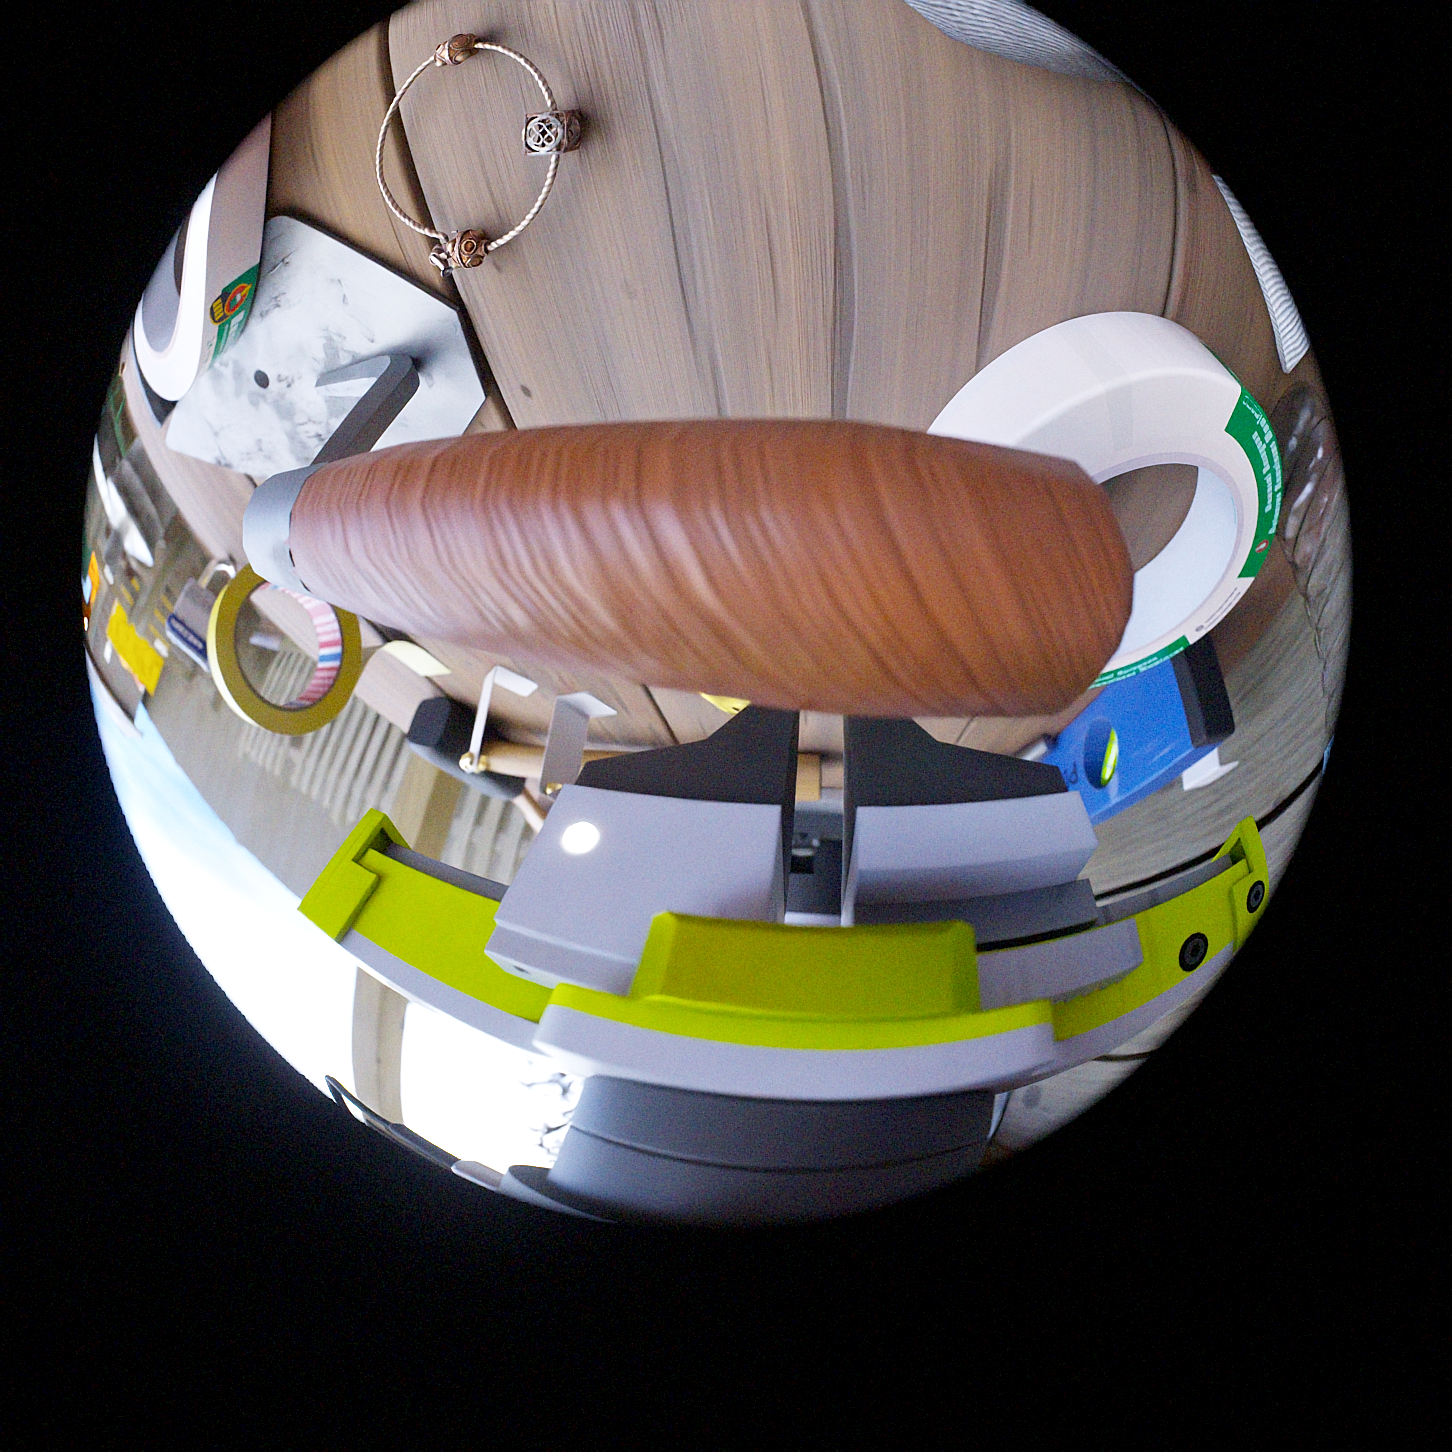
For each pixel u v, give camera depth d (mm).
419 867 76
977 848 56
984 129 50
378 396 86
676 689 50
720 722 245
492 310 92
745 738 93
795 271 80
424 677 277
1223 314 54
